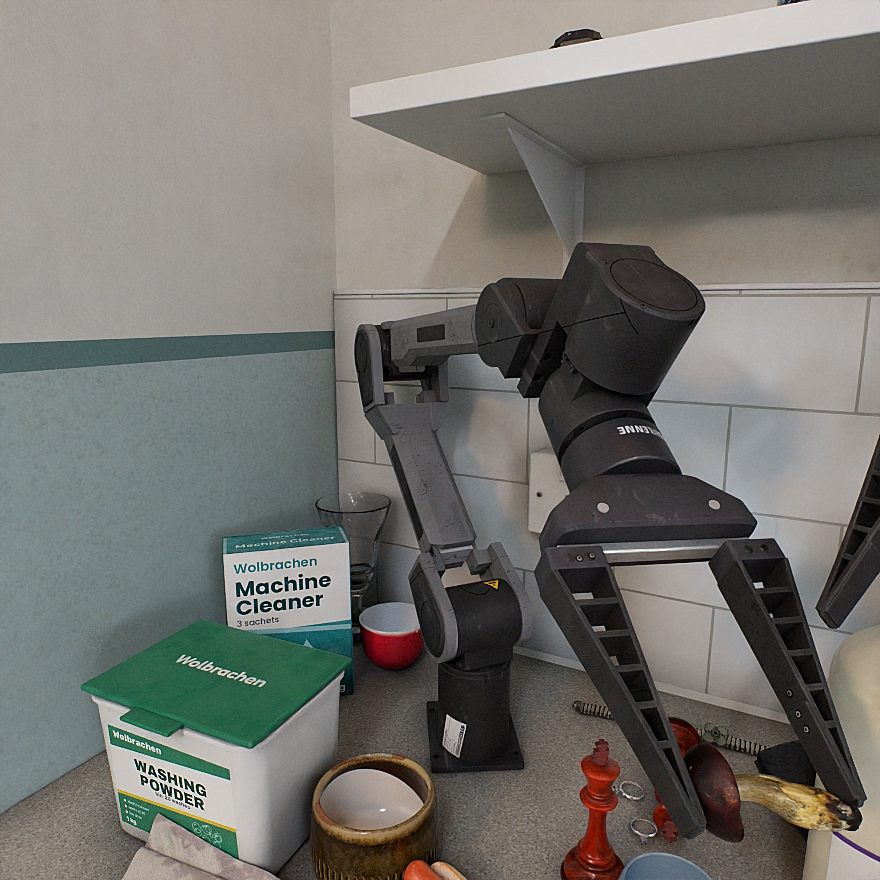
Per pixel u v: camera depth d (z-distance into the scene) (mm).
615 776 433
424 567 573
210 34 625
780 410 600
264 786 434
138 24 560
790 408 596
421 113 489
